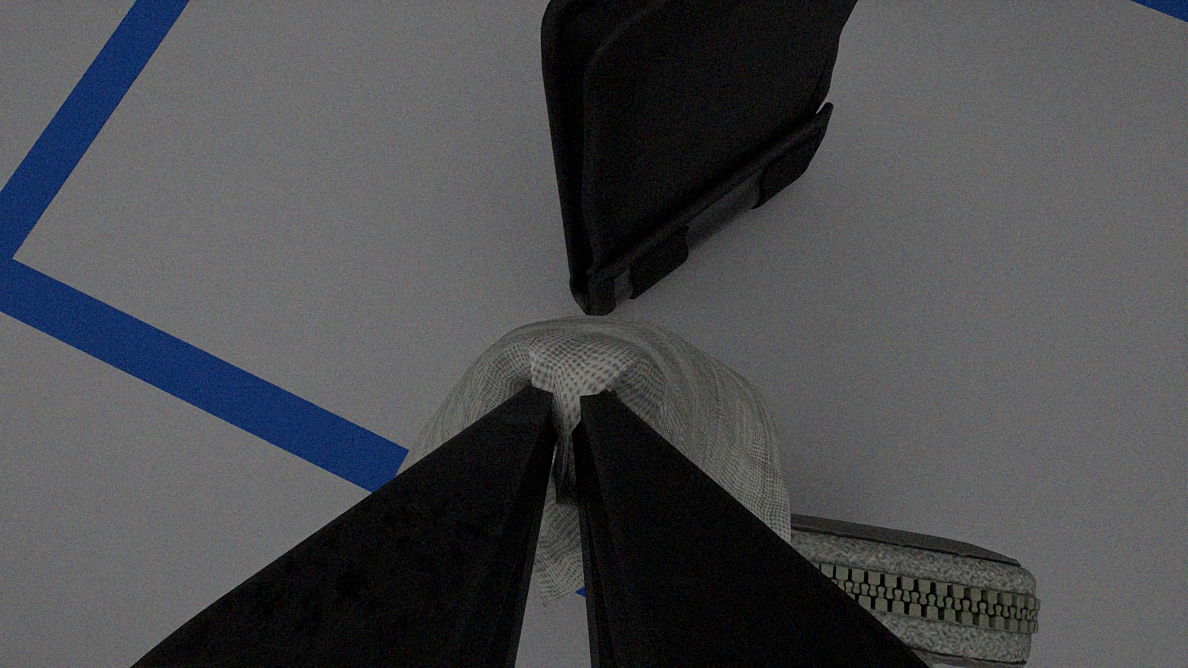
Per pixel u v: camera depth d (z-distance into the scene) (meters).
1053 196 0.362
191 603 0.309
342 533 0.064
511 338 0.112
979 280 0.351
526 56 0.370
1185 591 0.323
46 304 0.335
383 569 0.060
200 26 0.368
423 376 0.333
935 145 0.366
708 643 0.054
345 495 0.321
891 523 0.325
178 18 0.368
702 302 0.345
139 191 0.348
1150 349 0.347
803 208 0.357
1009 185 0.363
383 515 0.067
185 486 0.320
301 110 0.360
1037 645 0.316
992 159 0.365
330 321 0.337
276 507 0.319
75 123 0.354
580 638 0.311
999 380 0.341
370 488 0.322
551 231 0.350
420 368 0.334
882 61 0.375
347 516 0.066
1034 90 0.374
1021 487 0.331
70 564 0.311
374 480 0.322
